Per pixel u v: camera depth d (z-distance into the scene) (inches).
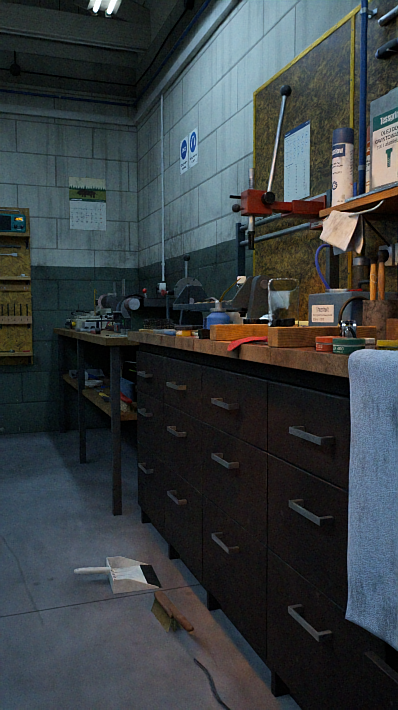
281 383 54.86
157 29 174.54
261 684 60.86
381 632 38.76
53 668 63.76
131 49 182.18
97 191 193.95
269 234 98.32
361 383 39.78
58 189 190.02
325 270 89.54
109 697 58.89
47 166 188.49
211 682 60.79
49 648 67.59
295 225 97.73
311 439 46.92
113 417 110.91
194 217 146.37
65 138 189.80
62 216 190.95
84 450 151.48
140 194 195.19
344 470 44.93
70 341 194.20
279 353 51.57
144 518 107.85
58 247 191.12
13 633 70.81
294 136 97.12
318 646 49.19
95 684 60.97
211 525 72.17
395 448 36.80
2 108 181.49
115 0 131.74
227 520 67.28
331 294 67.36
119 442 111.58
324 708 48.56
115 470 111.66
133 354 196.99
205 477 73.72
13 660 65.27
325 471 47.47
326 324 68.49
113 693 59.51
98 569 83.60
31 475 140.60
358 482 40.18
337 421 45.66
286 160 99.86
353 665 44.48
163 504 91.78
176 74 154.01
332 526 46.71
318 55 89.81
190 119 147.21
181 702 58.09
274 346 52.46
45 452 164.09
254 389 59.61
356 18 80.61
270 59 106.28
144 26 180.24
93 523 108.06
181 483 82.94
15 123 184.57
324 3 89.39
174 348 86.81
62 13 172.13
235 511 65.02
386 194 62.07
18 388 189.64
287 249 100.50
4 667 63.98
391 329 57.40
